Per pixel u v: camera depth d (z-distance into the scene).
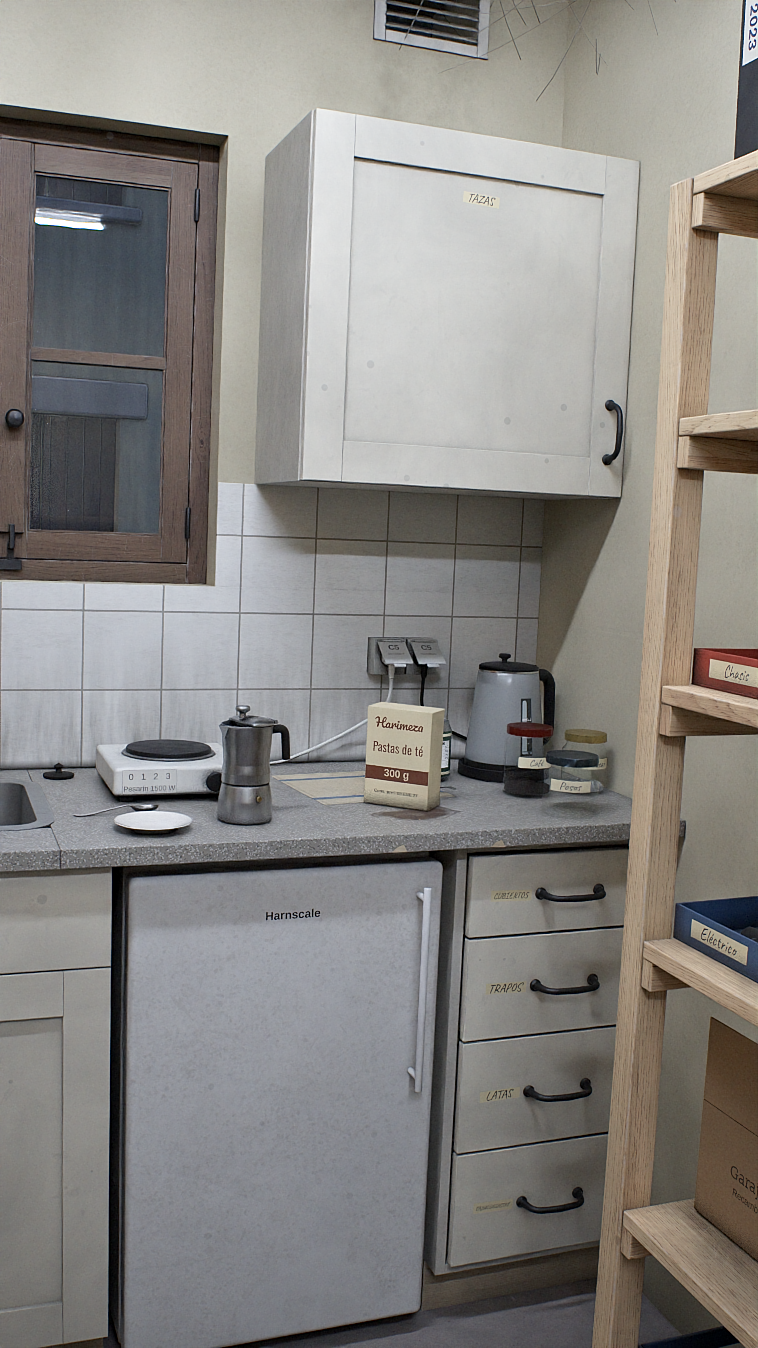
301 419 2.145
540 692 2.668
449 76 2.472
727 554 2.048
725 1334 1.691
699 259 1.470
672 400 1.492
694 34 2.122
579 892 2.129
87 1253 1.903
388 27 8.910
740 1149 1.513
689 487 1.502
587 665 2.480
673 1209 1.602
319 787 2.298
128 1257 1.939
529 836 2.053
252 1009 1.958
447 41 2.455
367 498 2.513
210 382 2.456
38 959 1.824
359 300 2.142
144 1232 1.940
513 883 2.083
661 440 1.515
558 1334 2.150
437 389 2.210
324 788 2.291
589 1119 2.194
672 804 1.548
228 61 2.322
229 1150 1.973
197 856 1.864
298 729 2.522
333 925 1.988
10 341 2.306
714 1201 1.559
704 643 2.109
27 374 2.335
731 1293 1.420
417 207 2.157
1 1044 1.828
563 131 2.564
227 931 1.928
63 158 2.309
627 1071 1.585
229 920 1.927
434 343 2.198
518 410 2.268
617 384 2.322
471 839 2.017
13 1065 1.837
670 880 1.561
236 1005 1.948
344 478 2.163
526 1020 2.124
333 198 2.097
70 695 2.358
